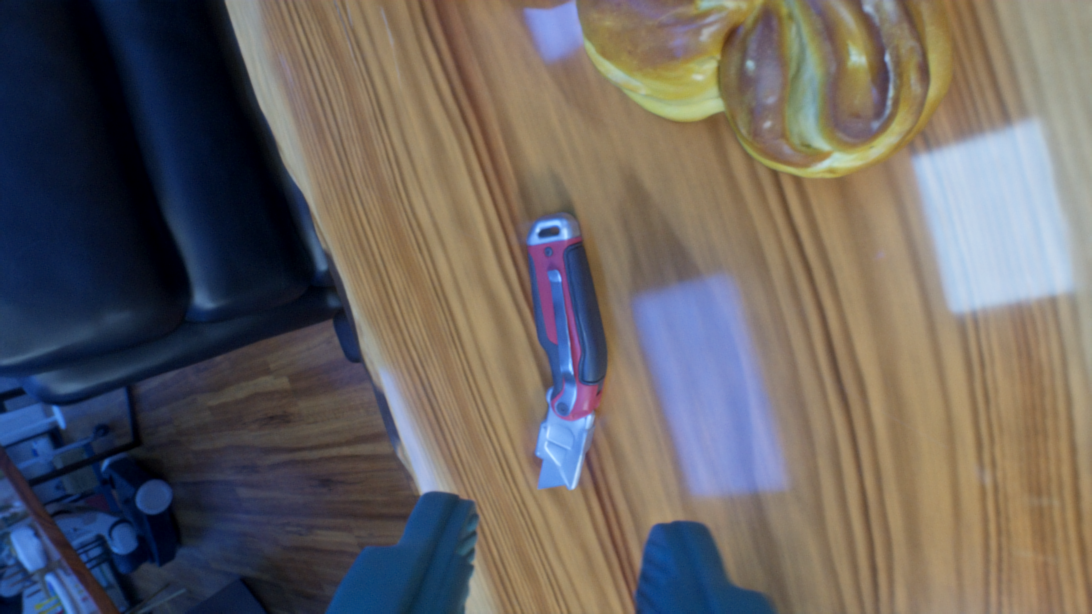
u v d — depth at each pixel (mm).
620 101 247
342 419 1695
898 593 236
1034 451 193
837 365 228
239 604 2489
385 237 344
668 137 240
